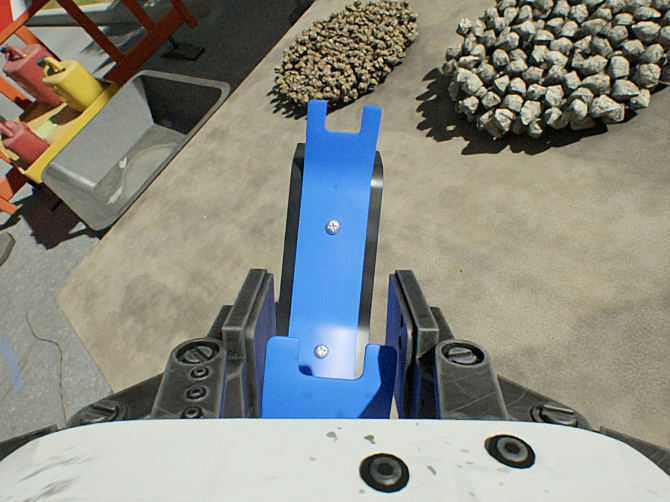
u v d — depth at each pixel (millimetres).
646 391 268
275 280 464
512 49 436
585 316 307
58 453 60
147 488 53
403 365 109
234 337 102
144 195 698
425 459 58
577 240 339
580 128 383
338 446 60
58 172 1543
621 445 63
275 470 55
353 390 117
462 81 431
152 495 52
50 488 53
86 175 1602
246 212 551
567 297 319
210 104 1353
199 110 1450
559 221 354
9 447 79
